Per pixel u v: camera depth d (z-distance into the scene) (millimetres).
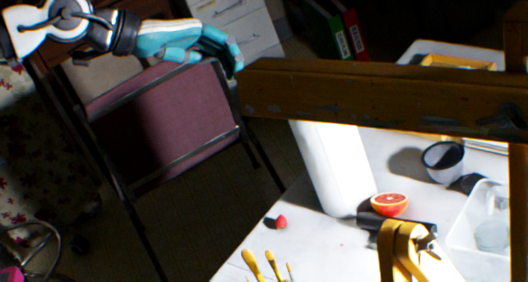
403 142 1726
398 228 759
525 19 542
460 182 1594
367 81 594
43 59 2712
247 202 2915
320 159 1523
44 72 2743
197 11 2840
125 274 2869
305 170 1765
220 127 2332
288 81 633
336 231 1613
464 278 1435
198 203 2999
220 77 2201
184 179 3123
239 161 3088
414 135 1726
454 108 566
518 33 551
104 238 3042
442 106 571
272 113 659
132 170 2299
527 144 549
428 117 581
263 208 2866
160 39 1106
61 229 2891
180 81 2145
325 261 1569
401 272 782
